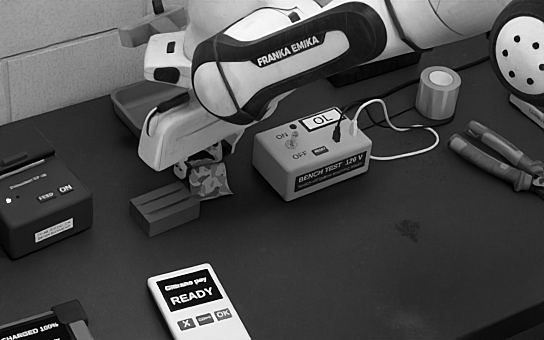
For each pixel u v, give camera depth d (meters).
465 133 1.779
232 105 1.370
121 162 1.677
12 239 1.505
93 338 1.451
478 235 1.628
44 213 1.514
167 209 1.583
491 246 1.615
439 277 1.567
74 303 1.463
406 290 1.547
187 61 1.509
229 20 1.448
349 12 1.254
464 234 1.628
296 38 1.294
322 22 1.272
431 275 1.569
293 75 1.318
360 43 1.259
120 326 1.468
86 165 1.668
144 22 1.594
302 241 1.595
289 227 1.612
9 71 1.719
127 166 1.673
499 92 1.856
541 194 1.687
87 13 1.728
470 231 1.633
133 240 1.573
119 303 1.494
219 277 1.538
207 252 1.567
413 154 1.735
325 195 1.661
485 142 1.745
